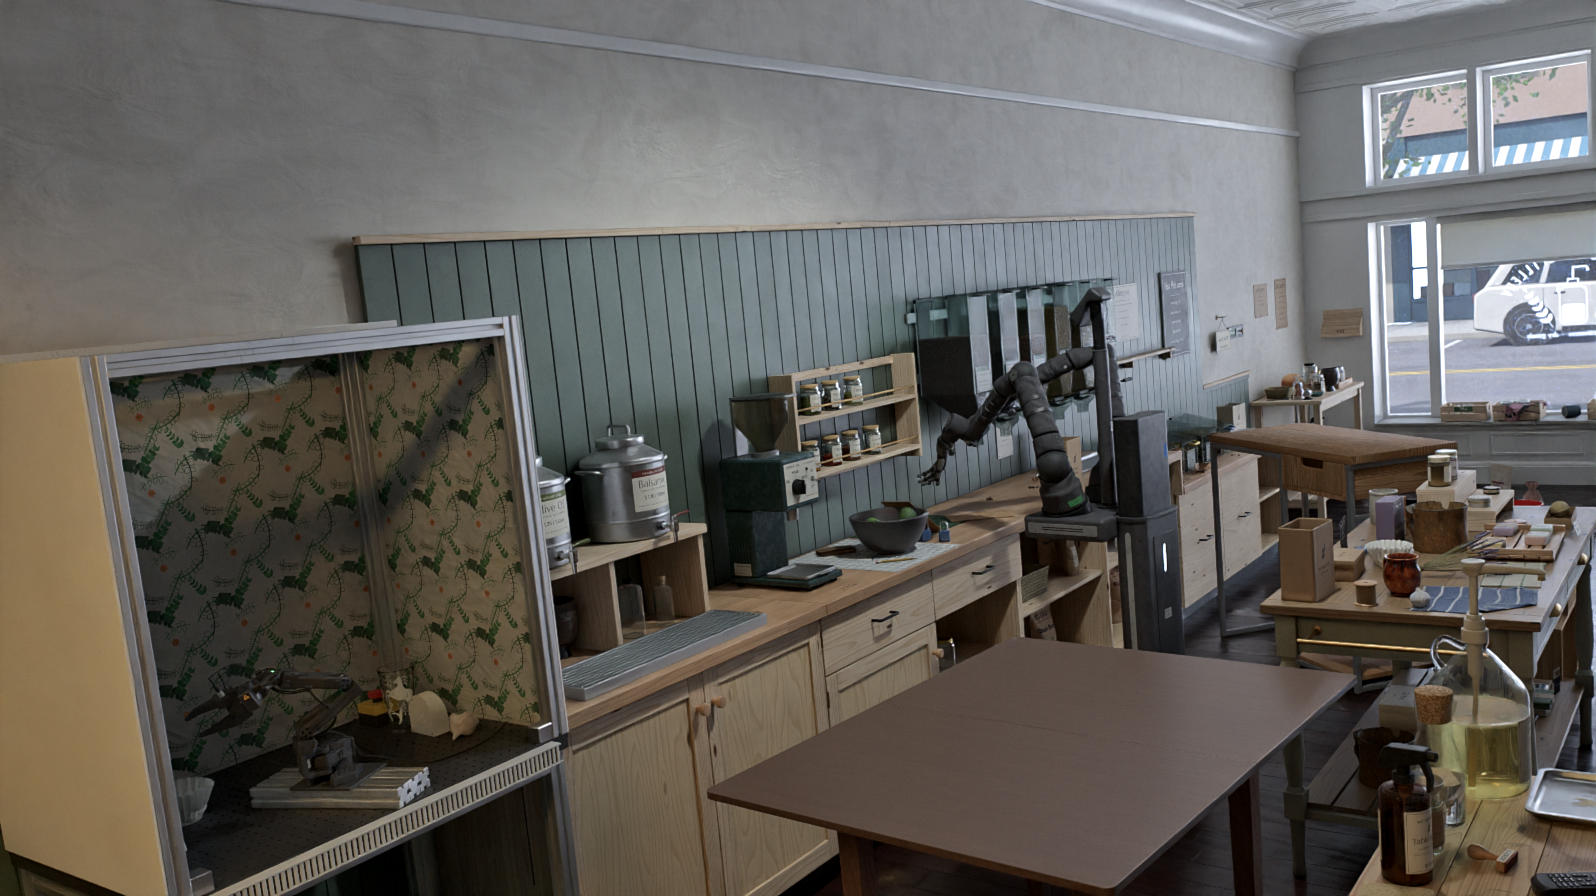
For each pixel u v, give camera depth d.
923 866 4.190
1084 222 6.728
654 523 3.758
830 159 4.970
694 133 4.341
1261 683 3.325
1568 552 3.995
